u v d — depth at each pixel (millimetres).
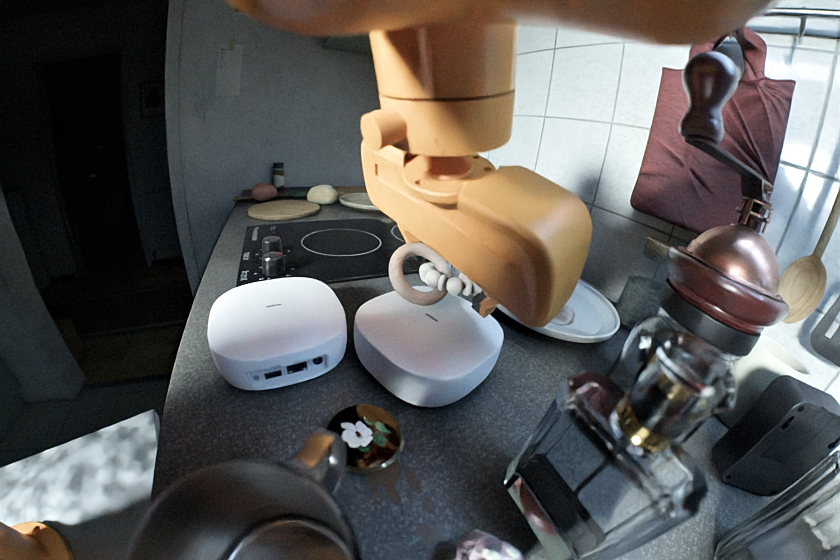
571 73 385
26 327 551
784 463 79
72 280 1597
